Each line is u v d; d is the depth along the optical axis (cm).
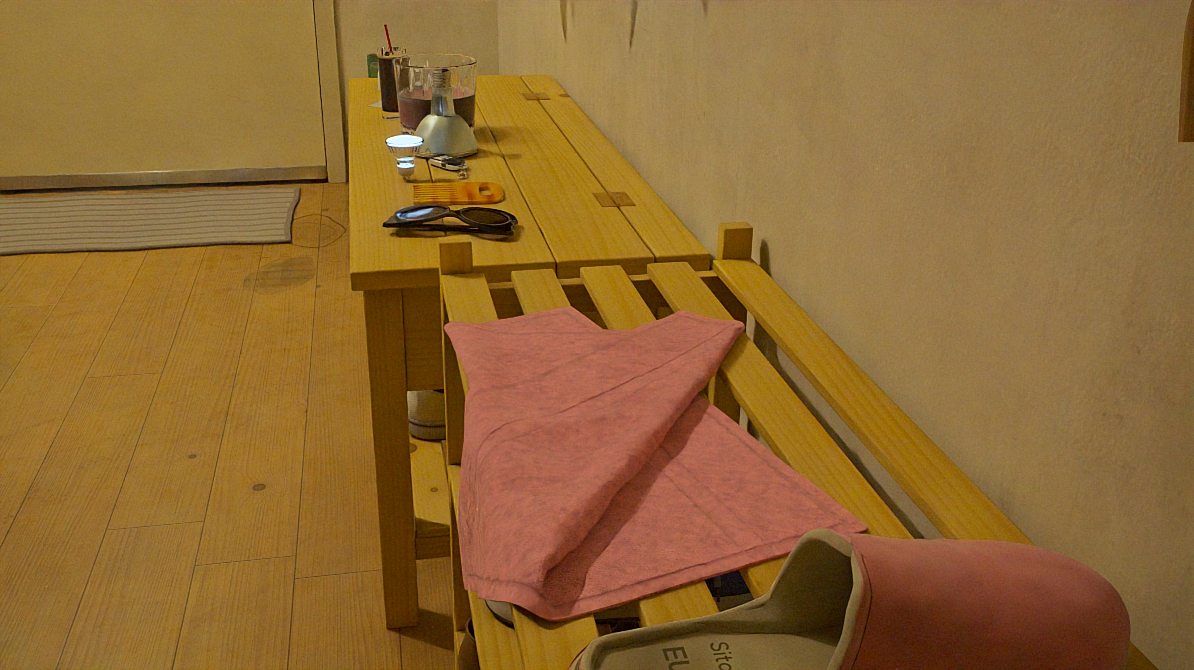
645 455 71.2
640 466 70.4
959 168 72.6
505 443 72.4
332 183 315.0
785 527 65.4
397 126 177.0
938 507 68.0
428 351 123.5
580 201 140.5
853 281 89.7
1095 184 59.2
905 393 82.0
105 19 289.0
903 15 78.7
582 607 58.2
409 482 128.3
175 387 195.2
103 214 284.2
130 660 129.9
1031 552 54.1
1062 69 61.3
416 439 152.0
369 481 167.0
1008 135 66.8
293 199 297.6
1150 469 56.4
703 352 86.0
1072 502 62.9
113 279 243.1
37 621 136.2
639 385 81.4
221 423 183.2
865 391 82.5
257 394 193.1
